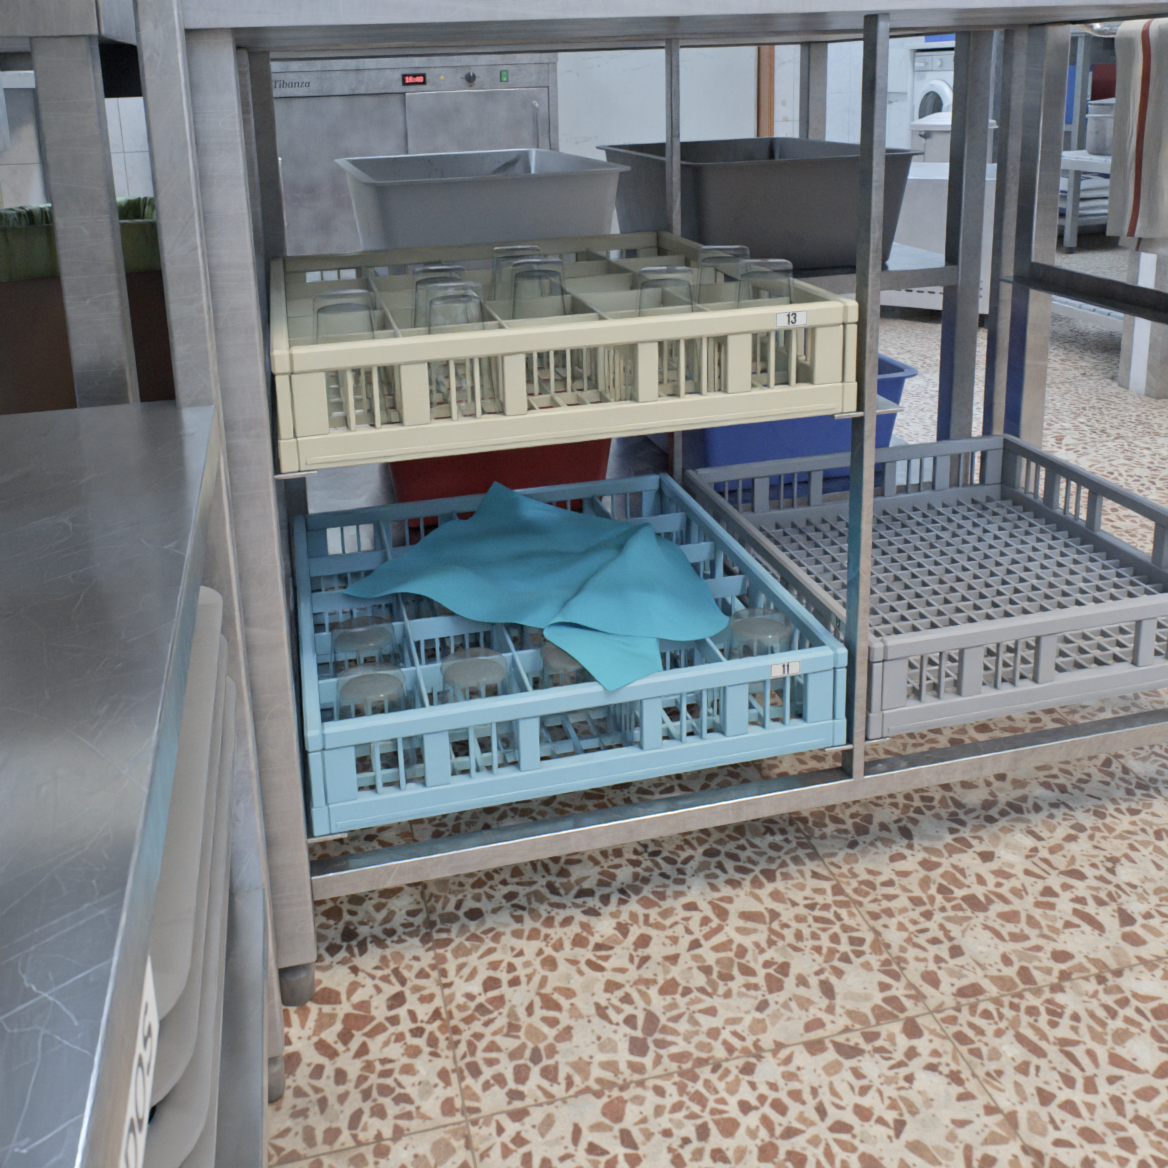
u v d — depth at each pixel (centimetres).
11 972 27.2
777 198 162.2
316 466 88.4
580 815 102.1
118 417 73.3
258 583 88.1
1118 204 145.6
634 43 181.3
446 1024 95.0
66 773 35.1
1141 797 120.6
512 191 152.9
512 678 107.6
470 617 113.2
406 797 96.2
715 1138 83.9
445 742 96.2
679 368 94.1
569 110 423.7
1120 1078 87.5
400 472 158.9
